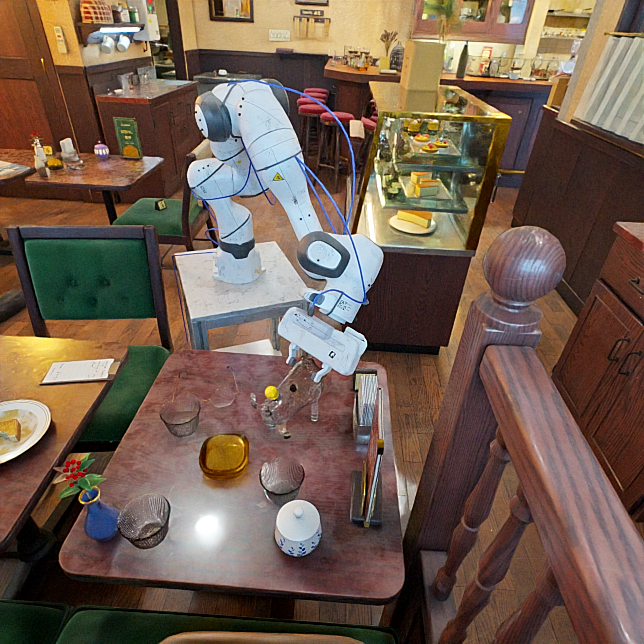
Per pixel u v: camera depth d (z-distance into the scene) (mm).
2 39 3129
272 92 957
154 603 1240
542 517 357
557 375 1882
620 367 1433
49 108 3375
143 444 922
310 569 727
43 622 850
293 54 5562
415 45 2014
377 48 5500
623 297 1520
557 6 7299
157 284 1529
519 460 405
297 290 1412
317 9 5293
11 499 806
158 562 725
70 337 2228
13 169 2414
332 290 855
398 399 1964
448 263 1902
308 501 830
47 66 3198
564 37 7315
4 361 1118
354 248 849
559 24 7441
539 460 375
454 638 626
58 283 1476
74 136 3491
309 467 893
